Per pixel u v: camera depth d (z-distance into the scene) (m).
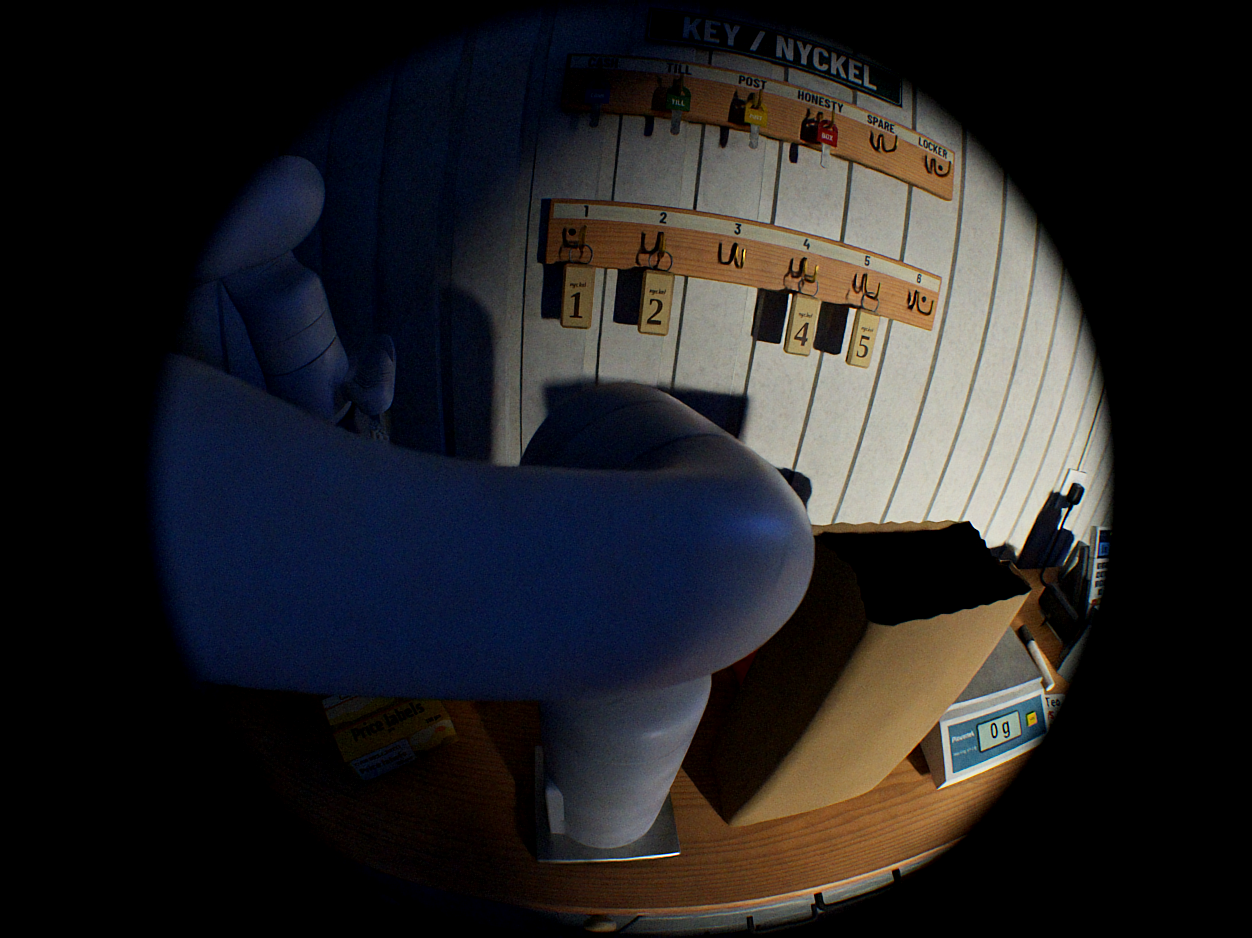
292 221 0.189
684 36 0.309
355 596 0.079
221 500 0.062
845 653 0.205
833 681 0.212
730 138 0.378
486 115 0.360
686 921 0.423
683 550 0.115
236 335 0.383
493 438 0.545
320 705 0.355
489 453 0.555
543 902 0.240
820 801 0.305
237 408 0.070
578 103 0.342
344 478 0.078
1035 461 0.557
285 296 0.230
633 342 0.491
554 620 0.103
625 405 0.166
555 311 0.473
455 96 0.349
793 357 0.496
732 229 0.408
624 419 0.158
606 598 0.107
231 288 0.212
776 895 0.248
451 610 0.090
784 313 0.472
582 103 0.342
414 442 0.546
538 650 0.105
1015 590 0.221
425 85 0.332
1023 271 0.412
